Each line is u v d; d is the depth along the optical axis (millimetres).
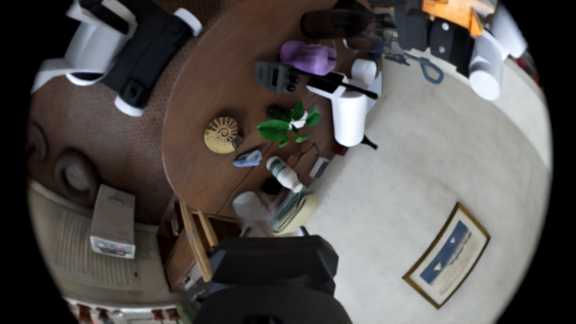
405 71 747
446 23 76
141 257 661
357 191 698
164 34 357
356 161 755
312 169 700
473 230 275
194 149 301
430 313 218
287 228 550
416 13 112
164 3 315
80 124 273
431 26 107
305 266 87
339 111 456
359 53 445
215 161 356
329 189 776
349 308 463
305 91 409
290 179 419
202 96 251
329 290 69
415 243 456
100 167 487
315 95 443
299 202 584
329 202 750
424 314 236
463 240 297
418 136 610
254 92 319
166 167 272
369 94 132
